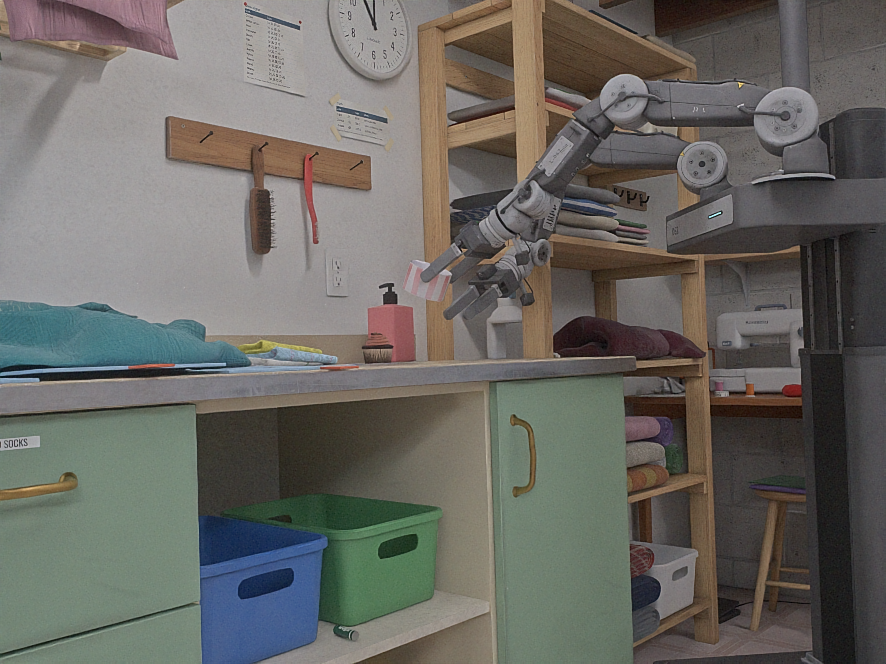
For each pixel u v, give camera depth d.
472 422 1.563
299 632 1.313
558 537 1.661
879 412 1.605
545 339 2.080
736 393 2.995
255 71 1.948
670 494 3.308
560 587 1.659
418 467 1.651
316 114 2.079
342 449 1.794
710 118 1.566
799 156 1.476
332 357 1.725
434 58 2.310
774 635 2.748
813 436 1.787
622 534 1.835
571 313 2.856
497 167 2.594
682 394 2.982
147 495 1.036
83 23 1.323
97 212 1.663
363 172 2.161
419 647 1.650
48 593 0.945
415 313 2.305
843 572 1.691
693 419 2.722
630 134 1.948
